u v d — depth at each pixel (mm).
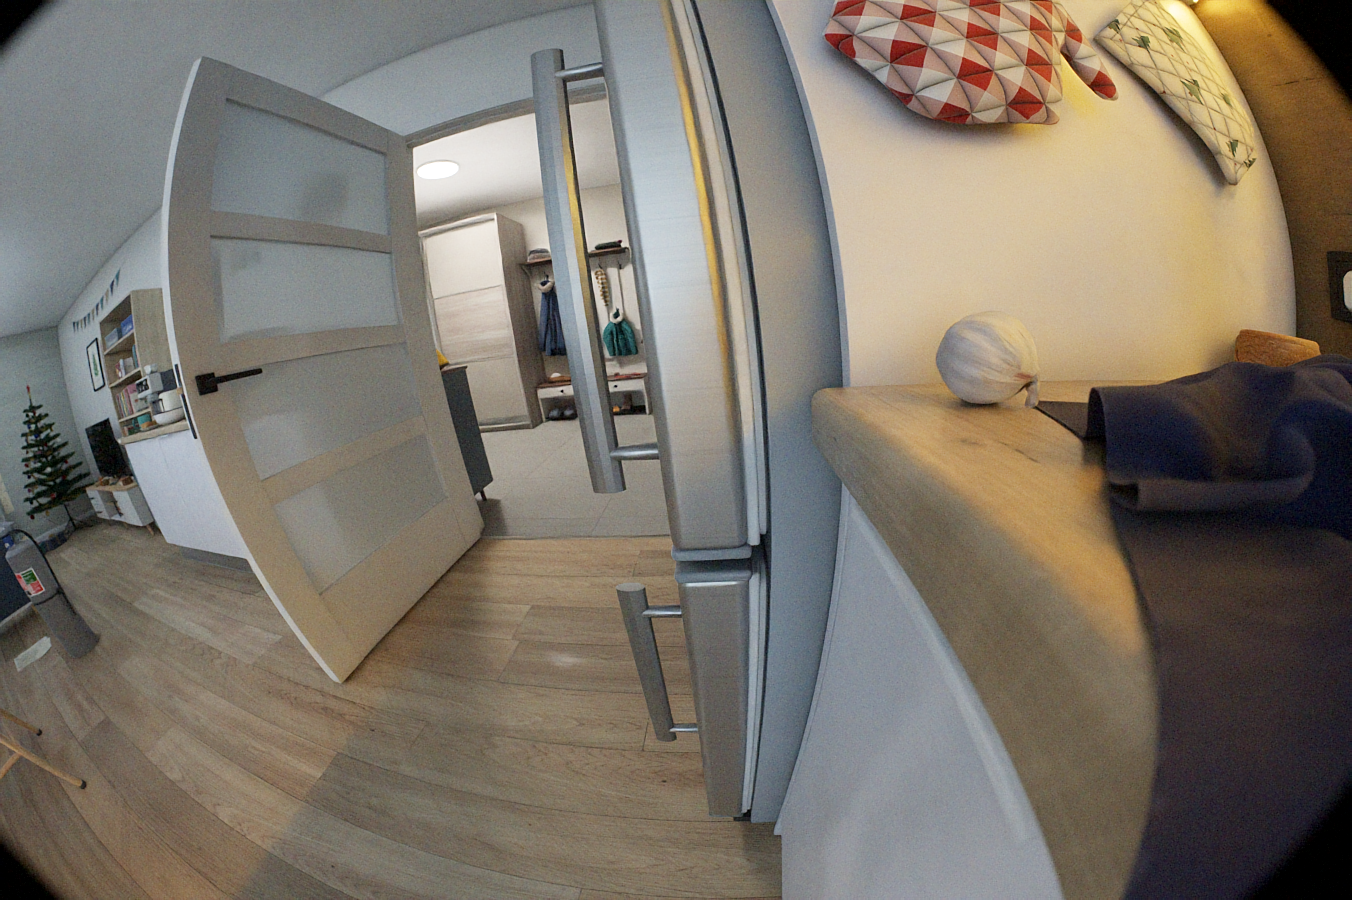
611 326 4083
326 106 818
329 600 988
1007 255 189
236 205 672
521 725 843
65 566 1347
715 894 384
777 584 312
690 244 235
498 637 1193
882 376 227
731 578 314
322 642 913
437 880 385
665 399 271
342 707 843
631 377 4014
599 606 1334
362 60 1012
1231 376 67
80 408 2220
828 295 237
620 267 3975
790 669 347
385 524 1308
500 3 874
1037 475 90
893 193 188
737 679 357
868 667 200
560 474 2680
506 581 1515
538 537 1853
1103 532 59
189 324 618
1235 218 118
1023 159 162
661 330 256
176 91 574
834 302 238
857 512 175
